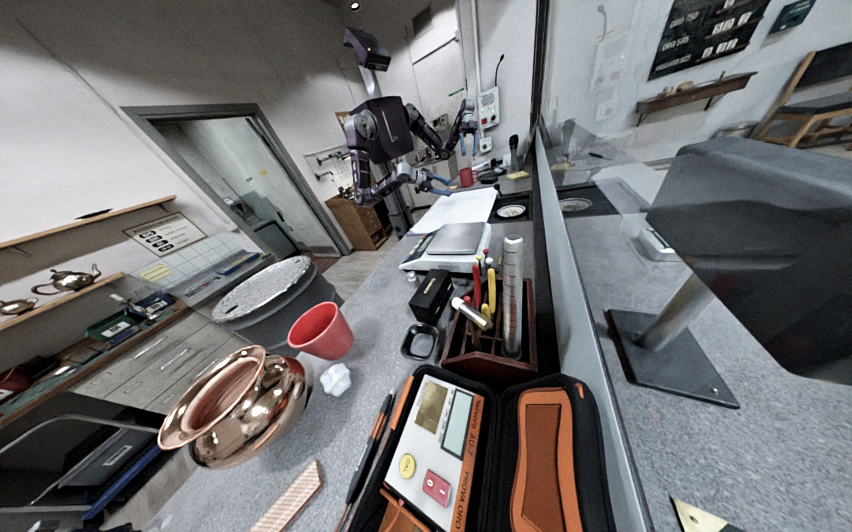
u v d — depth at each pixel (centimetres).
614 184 64.3
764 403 19.1
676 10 187.0
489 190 92.6
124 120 139.8
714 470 17.0
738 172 13.7
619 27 206.1
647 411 21.0
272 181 267.6
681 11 186.4
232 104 189.8
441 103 314.7
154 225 152.7
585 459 9.7
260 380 26.5
